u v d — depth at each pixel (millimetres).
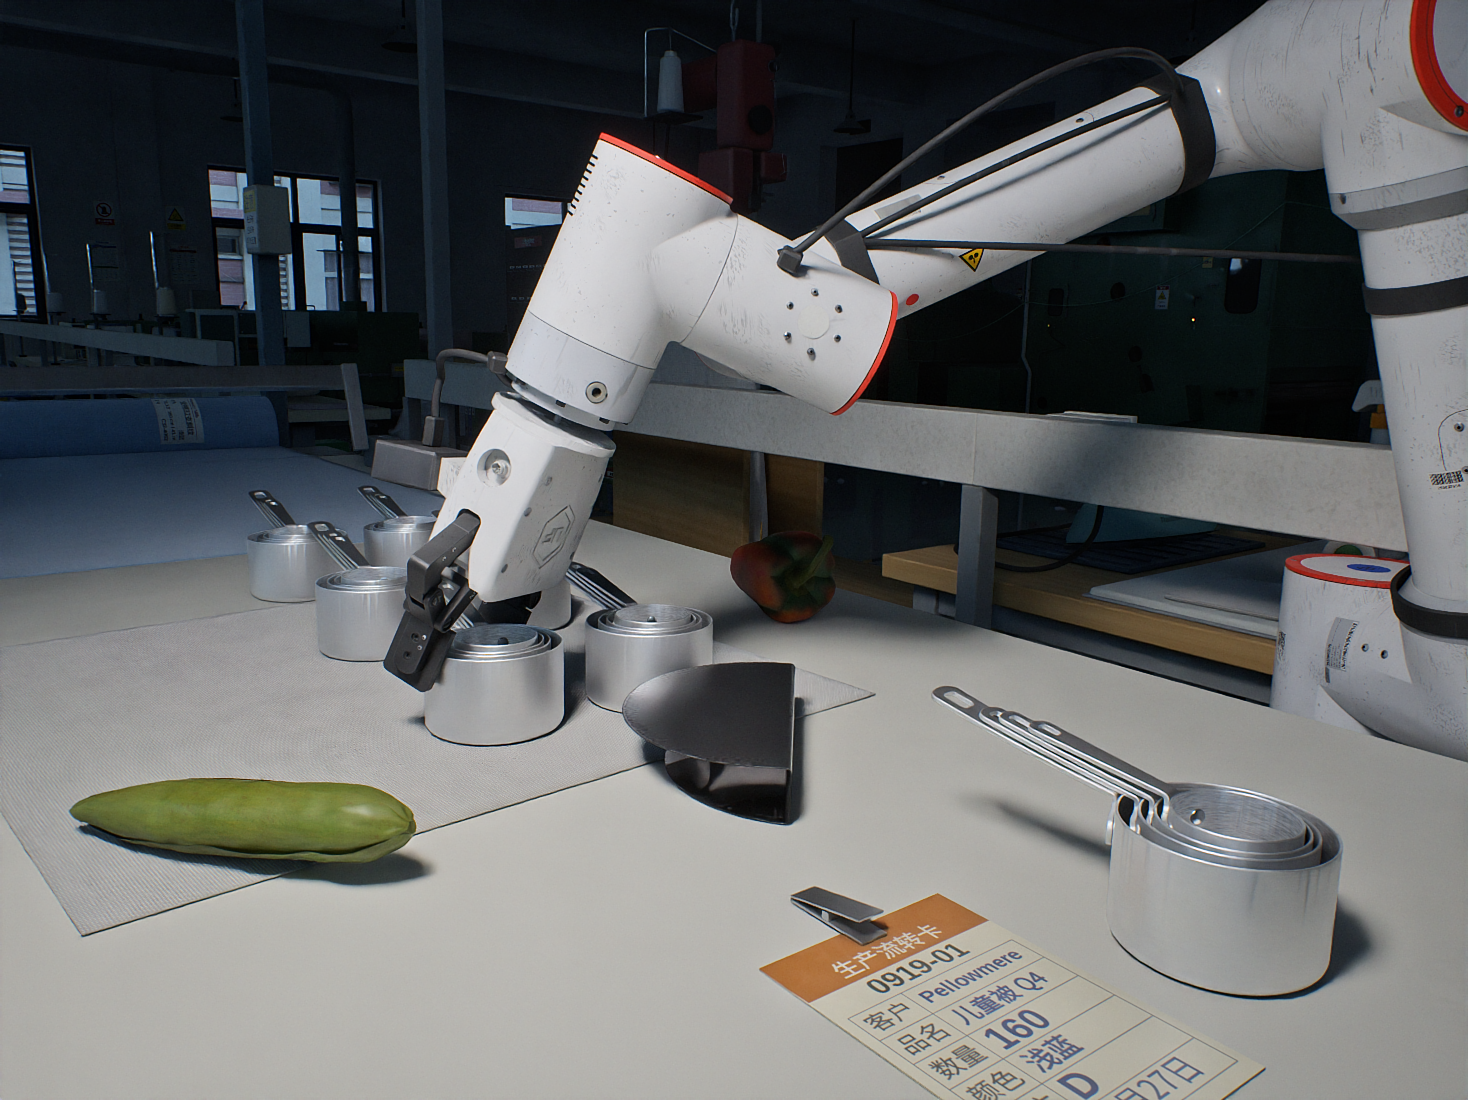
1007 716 519
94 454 1956
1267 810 466
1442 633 736
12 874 505
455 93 14578
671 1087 371
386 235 14326
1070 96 11756
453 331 12040
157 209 12654
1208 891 422
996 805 594
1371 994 432
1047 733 502
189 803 505
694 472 2181
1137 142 757
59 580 1050
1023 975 437
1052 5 10601
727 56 2063
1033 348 9152
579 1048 390
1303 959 425
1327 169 703
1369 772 649
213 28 11239
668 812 577
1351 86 658
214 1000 415
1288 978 425
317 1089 368
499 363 638
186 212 12922
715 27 11574
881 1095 370
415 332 10757
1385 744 694
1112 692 782
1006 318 10659
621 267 604
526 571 659
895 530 6228
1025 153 731
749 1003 417
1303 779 637
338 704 725
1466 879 525
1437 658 749
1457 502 711
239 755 639
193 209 12960
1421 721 783
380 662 814
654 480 2292
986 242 734
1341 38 656
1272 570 1377
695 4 11007
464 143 14751
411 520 1085
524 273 8217
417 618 640
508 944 454
